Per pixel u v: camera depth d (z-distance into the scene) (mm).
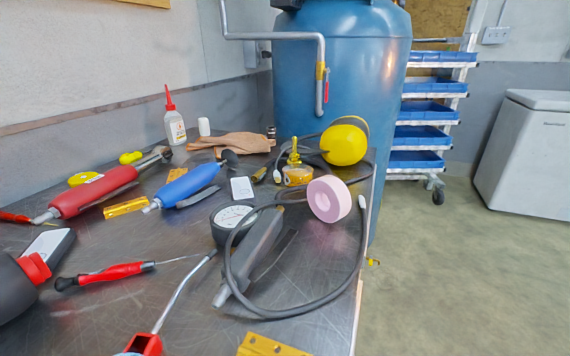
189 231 371
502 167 1823
